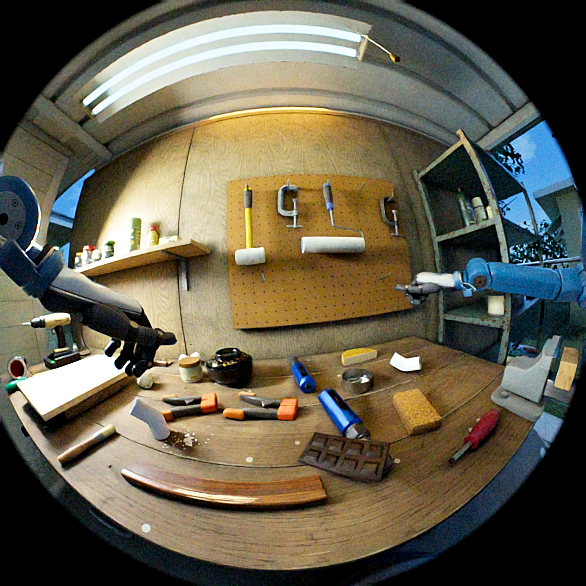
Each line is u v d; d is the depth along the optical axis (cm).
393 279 64.0
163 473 12.2
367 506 8.2
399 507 6.4
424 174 59.7
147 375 38.1
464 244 64.1
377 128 68.2
